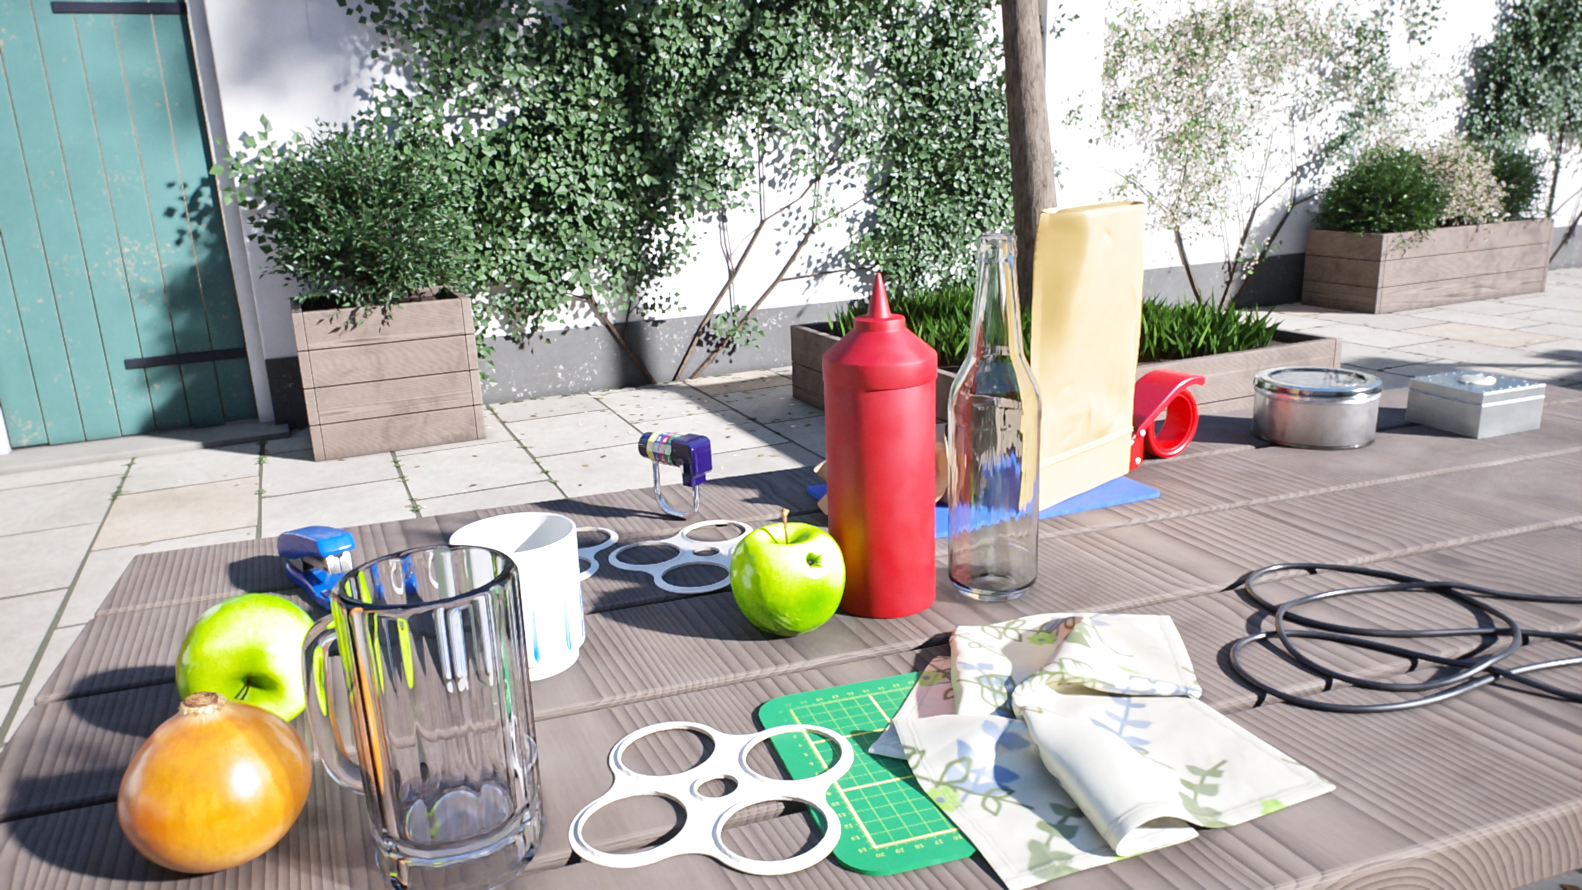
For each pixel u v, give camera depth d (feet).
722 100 16.021
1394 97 21.223
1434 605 2.515
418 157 13.396
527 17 14.546
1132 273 3.159
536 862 1.740
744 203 16.562
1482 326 18.836
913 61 16.978
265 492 12.074
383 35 14.247
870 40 16.751
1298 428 3.746
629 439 13.685
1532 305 20.683
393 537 3.228
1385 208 20.124
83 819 1.891
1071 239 2.966
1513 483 3.322
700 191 15.919
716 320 16.788
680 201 15.966
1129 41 18.869
